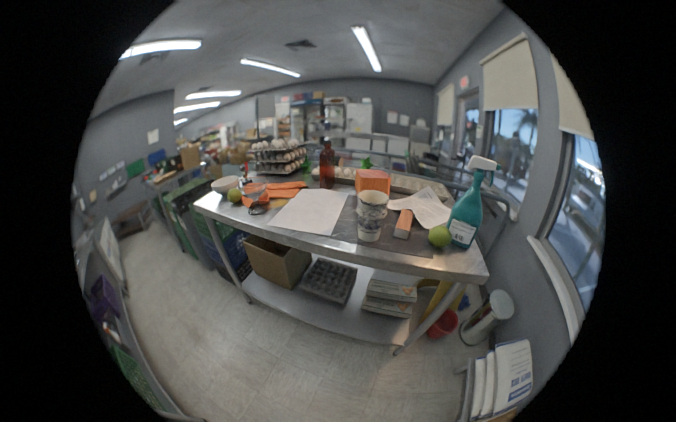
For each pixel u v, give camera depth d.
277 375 0.667
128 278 0.797
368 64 3.182
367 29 1.473
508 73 0.534
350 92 4.856
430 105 4.202
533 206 0.610
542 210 0.506
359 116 4.513
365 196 0.456
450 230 0.435
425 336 0.897
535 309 0.363
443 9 0.512
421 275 0.387
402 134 5.040
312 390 0.607
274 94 5.599
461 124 2.269
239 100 6.123
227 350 0.731
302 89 5.232
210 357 0.632
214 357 0.645
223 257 0.838
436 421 0.288
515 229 0.818
